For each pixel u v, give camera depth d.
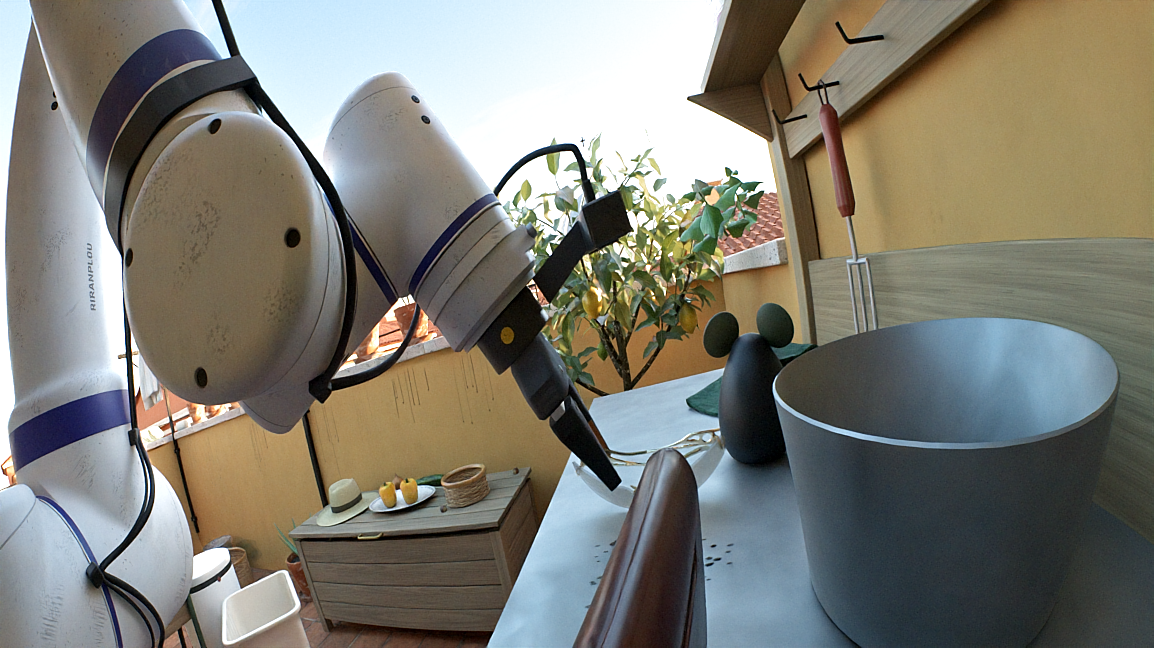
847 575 0.147
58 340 0.176
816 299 0.653
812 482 0.163
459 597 1.573
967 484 0.086
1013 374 0.152
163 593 0.255
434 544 1.562
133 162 0.103
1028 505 0.069
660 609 0.105
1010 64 0.136
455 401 2.028
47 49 0.074
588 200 0.310
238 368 0.124
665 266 1.134
